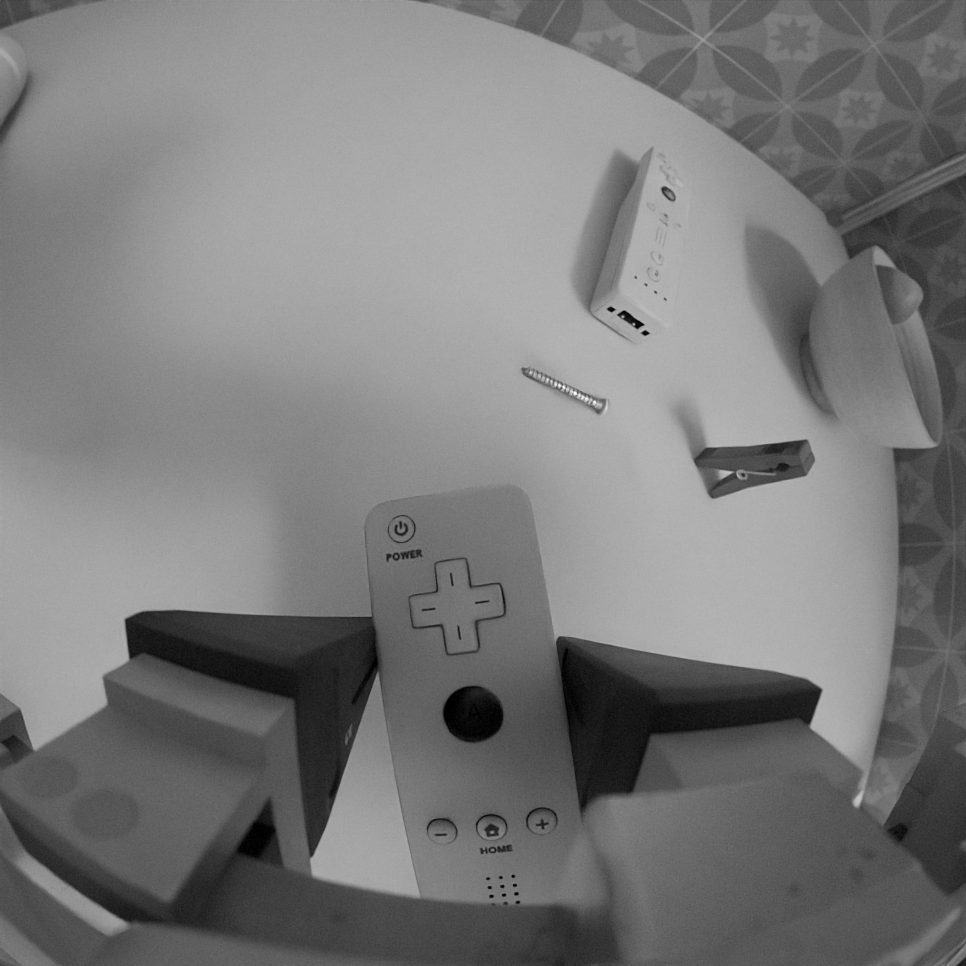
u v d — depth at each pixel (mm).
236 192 152
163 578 131
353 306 168
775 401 267
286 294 158
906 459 353
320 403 160
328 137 170
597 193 228
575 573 191
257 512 147
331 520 157
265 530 147
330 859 135
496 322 191
